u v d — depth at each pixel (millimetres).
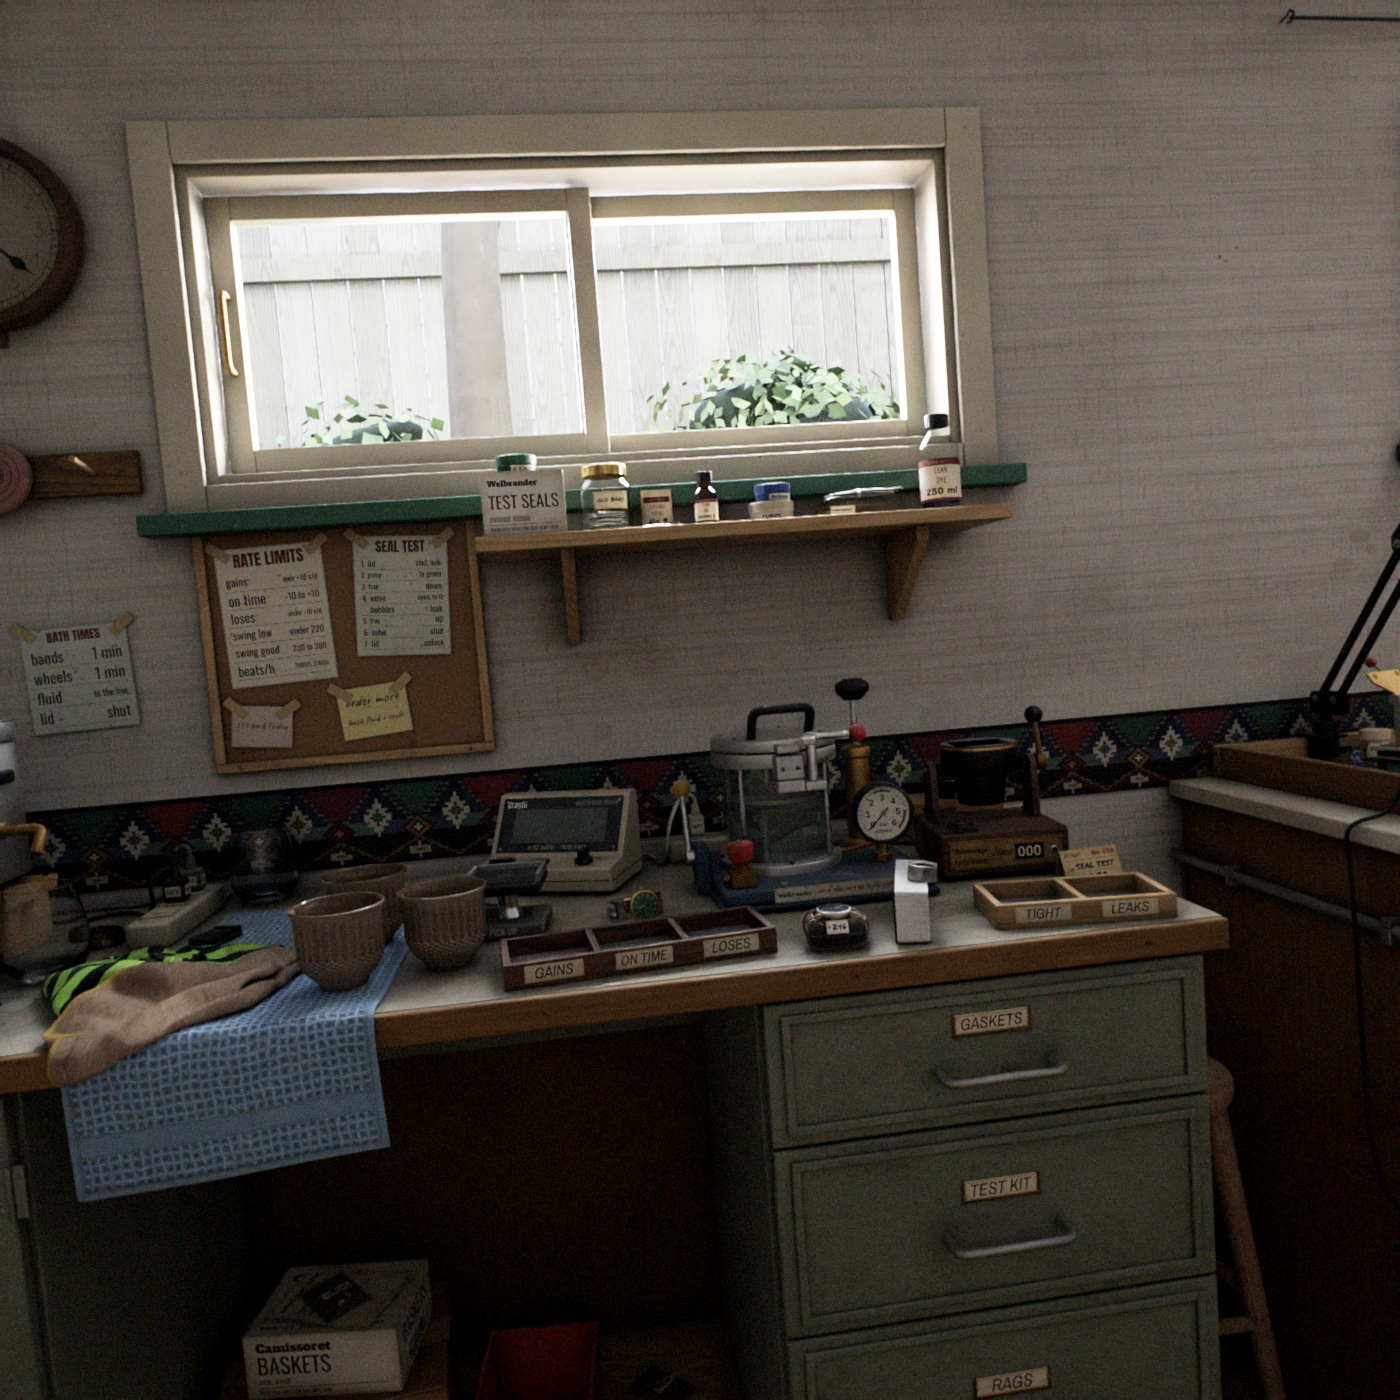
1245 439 1664
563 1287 1577
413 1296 1318
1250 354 1656
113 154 1437
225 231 1513
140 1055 929
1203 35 1615
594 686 1562
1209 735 1687
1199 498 1660
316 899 1073
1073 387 1624
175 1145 932
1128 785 1675
